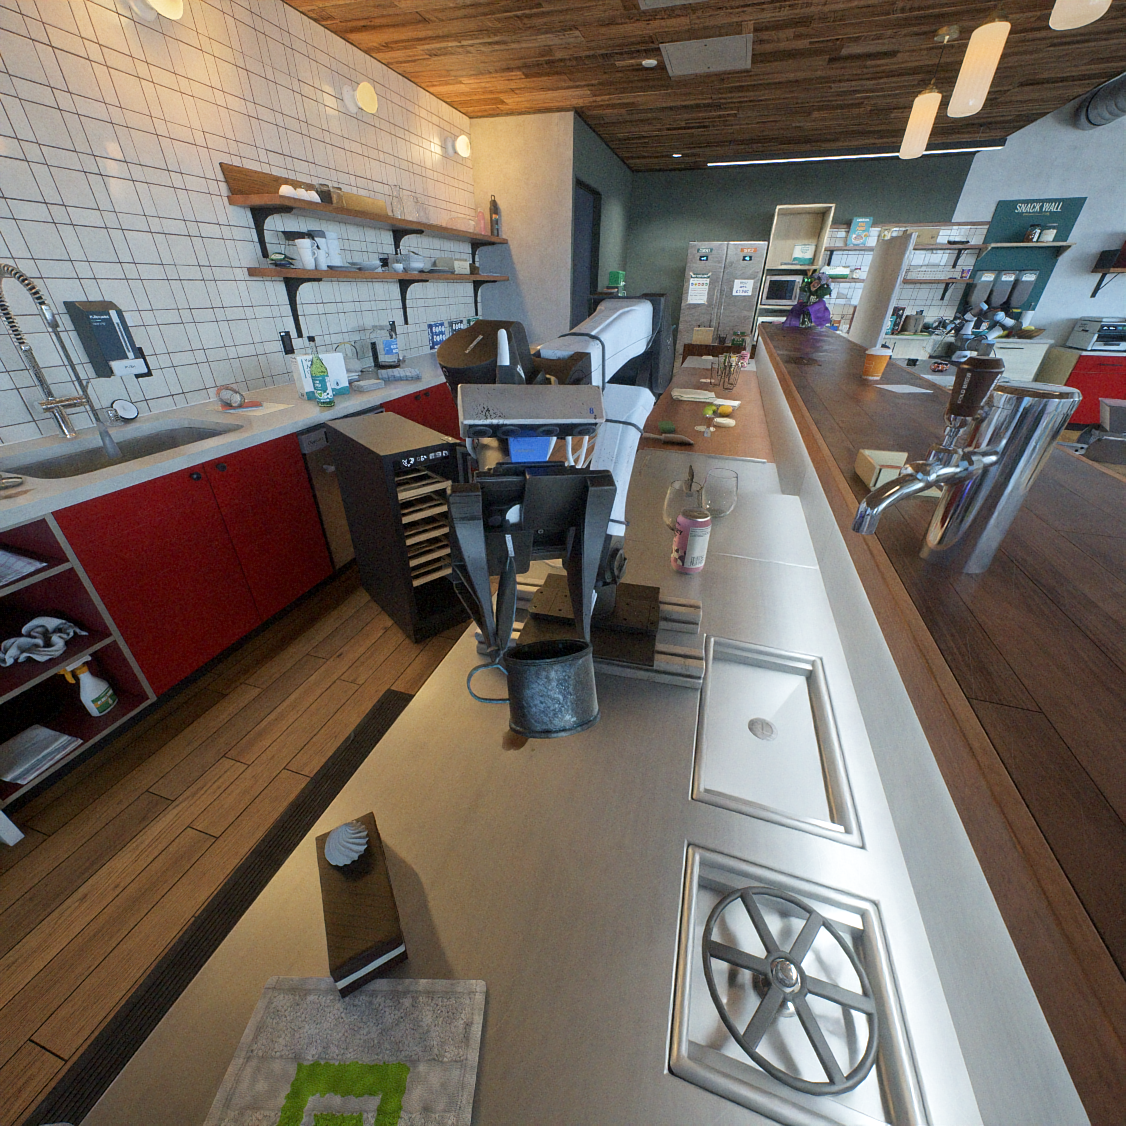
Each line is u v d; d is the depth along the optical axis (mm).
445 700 653
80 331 1809
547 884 457
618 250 5831
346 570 2620
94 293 1858
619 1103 338
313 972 398
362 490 1942
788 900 448
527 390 295
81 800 1481
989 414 540
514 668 302
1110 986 251
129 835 1390
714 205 5790
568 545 661
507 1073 350
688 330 5882
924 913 435
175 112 2019
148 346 2054
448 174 3845
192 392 2250
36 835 1390
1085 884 292
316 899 444
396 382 2820
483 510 355
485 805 524
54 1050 1013
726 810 523
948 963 393
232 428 2002
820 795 567
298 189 2349
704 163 5441
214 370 2331
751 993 410
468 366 327
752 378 3475
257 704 1813
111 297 1909
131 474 1489
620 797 534
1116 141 4678
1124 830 322
